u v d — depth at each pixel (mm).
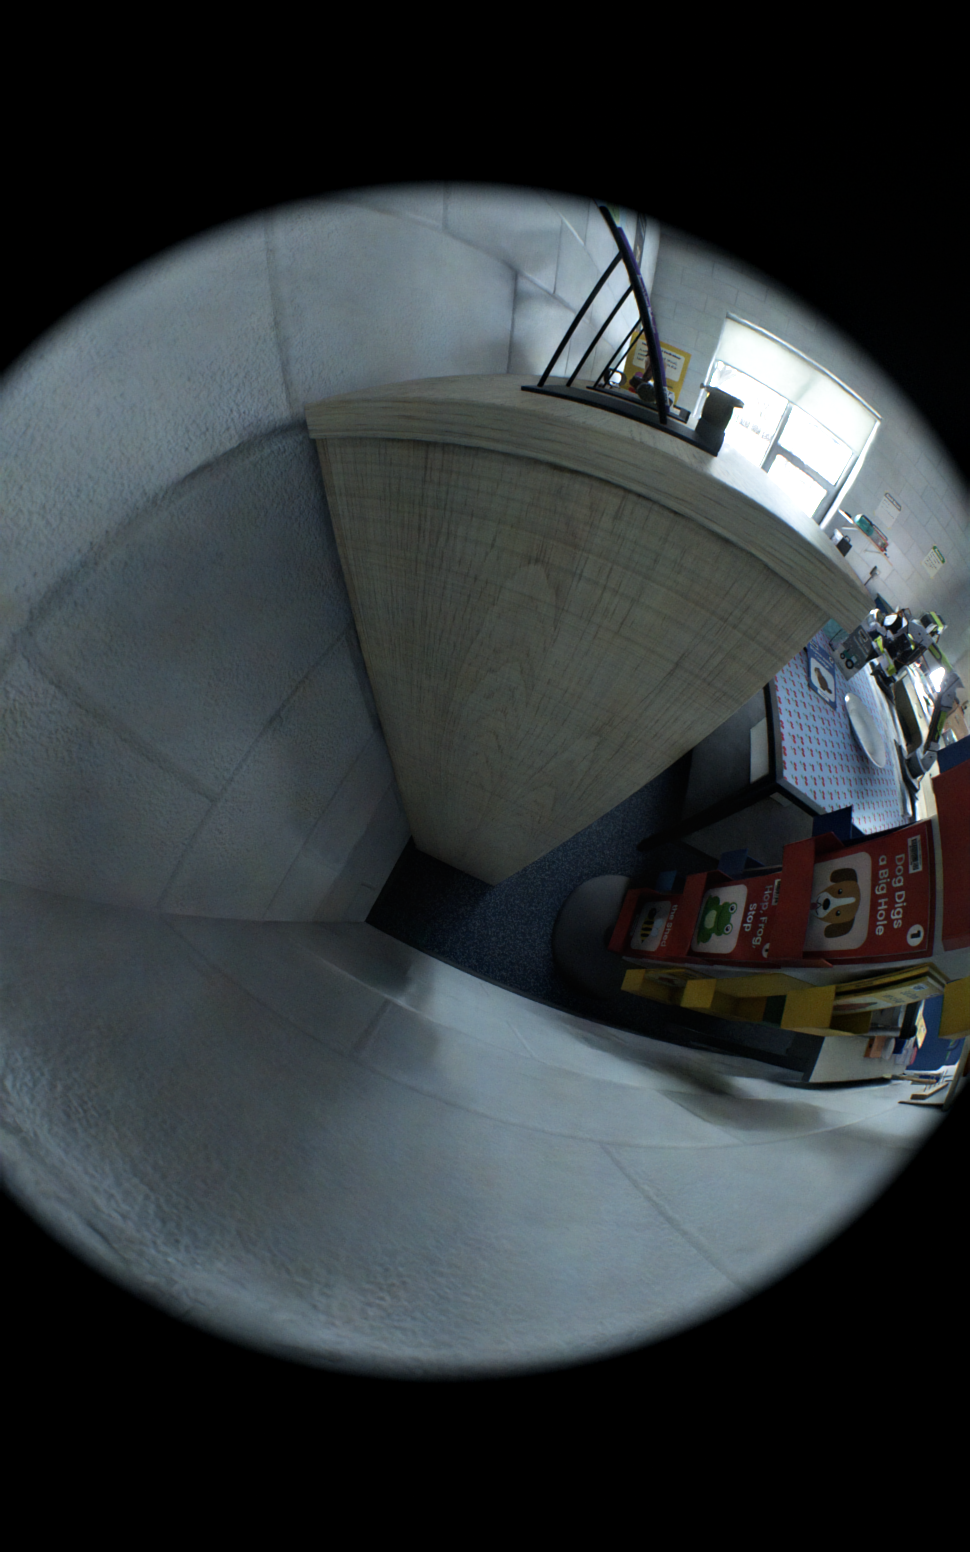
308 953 391
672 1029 895
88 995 82
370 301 78
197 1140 56
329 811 473
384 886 1076
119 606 112
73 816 126
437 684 323
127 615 119
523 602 200
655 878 1183
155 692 158
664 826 1263
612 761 295
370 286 65
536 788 411
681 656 172
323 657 312
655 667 190
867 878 213
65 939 97
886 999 134
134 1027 89
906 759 513
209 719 210
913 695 872
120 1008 92
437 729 400
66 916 112
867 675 747
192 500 115
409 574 218
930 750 390
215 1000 159
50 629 81
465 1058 271
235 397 88
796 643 116
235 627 195
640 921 780
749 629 130
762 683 149
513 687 277
